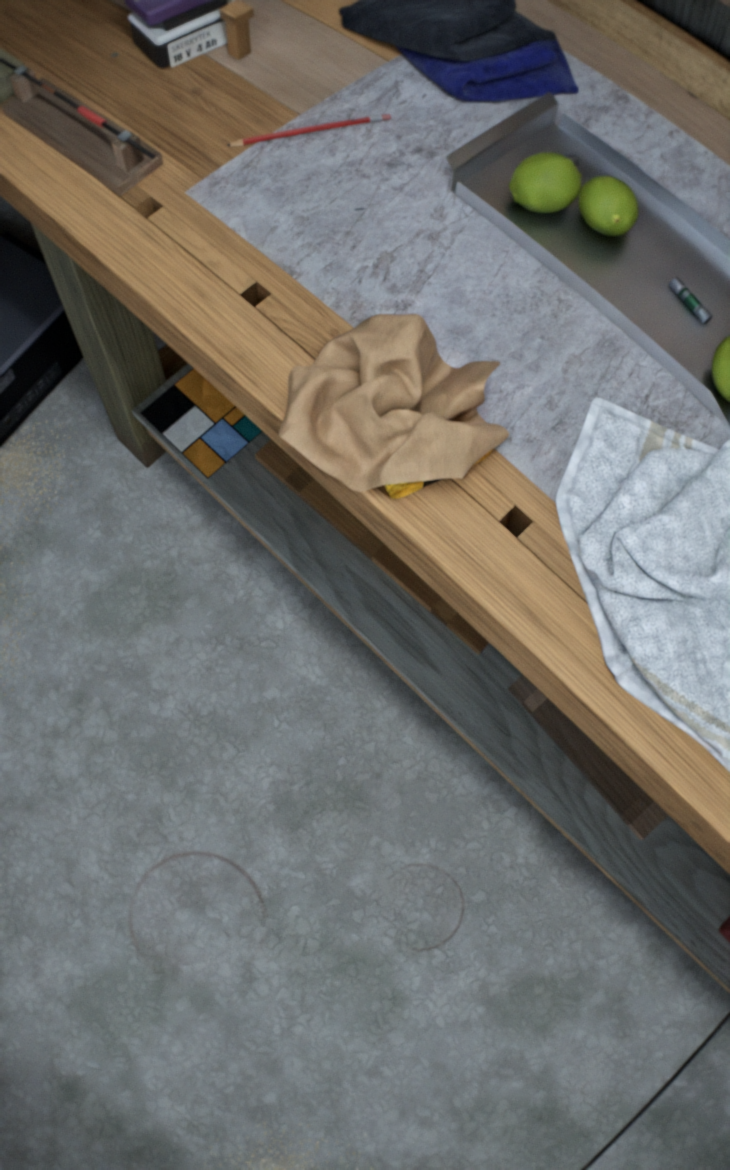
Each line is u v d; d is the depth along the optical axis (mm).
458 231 934
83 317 1355
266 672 1702
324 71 1003
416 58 988
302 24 1030
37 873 1589
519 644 821
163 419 1598
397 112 983
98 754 1653
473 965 1564
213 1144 1461
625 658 795
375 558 1516
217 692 1690
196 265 916
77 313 1365
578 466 856
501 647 861
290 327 896
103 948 1557
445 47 938
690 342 903
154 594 1738
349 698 1692
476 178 955
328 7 1042
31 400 1797
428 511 846
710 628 816
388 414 810
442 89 997
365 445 831
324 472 883
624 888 1409
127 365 1498
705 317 899
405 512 845
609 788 1421
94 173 939
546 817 1526
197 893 1590
